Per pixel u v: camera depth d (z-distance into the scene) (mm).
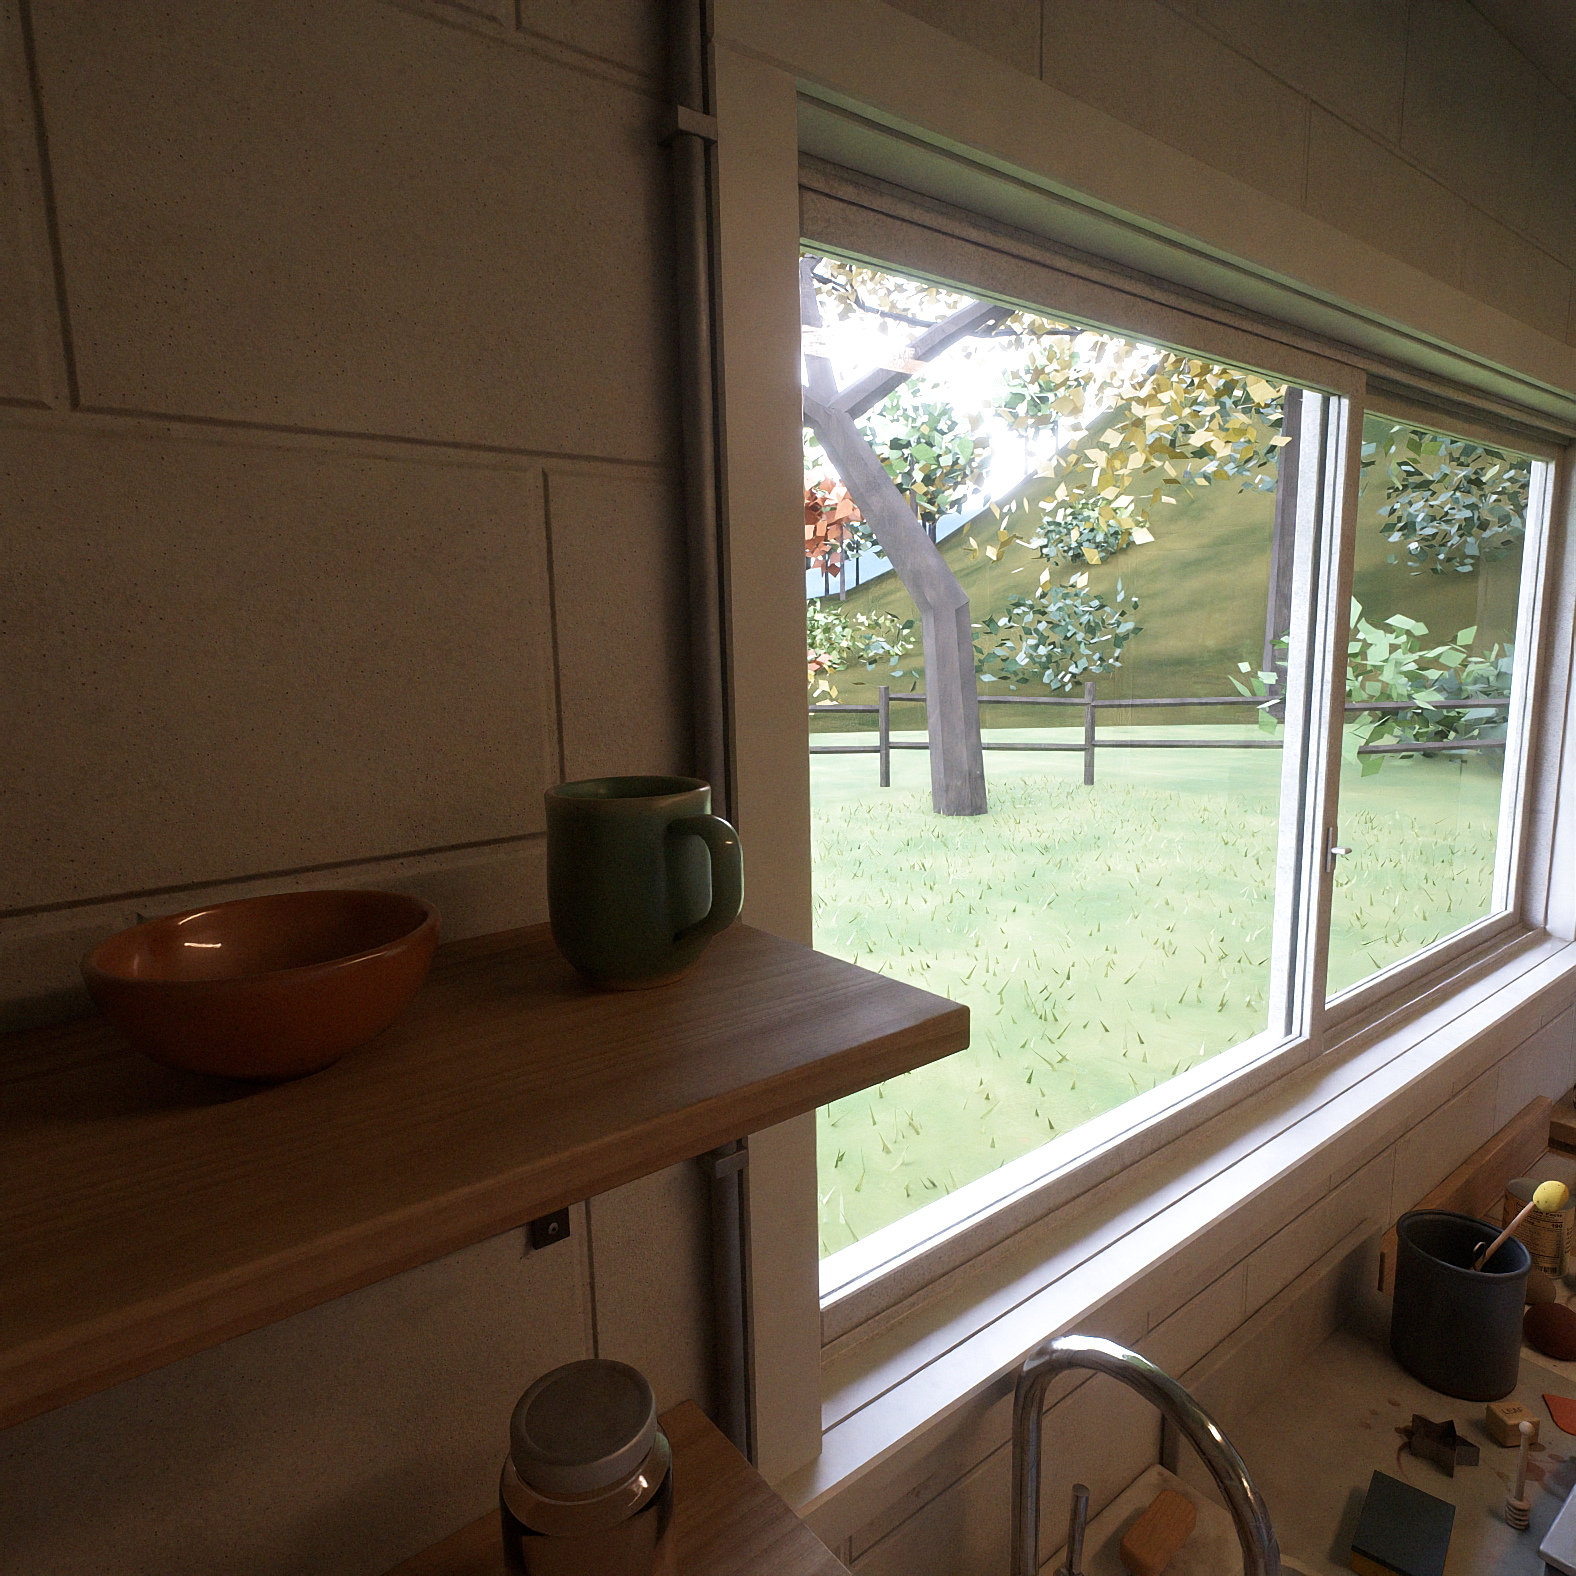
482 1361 560
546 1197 300
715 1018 405
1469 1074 1541
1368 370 1231
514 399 511
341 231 454
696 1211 642
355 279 460
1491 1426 1096
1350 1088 1265
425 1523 550
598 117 522
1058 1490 945
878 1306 835
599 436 542
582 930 425
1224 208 850
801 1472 700
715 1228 634
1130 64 781
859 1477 700
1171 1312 1043
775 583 603
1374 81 1021
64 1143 314
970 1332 836
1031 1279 903
